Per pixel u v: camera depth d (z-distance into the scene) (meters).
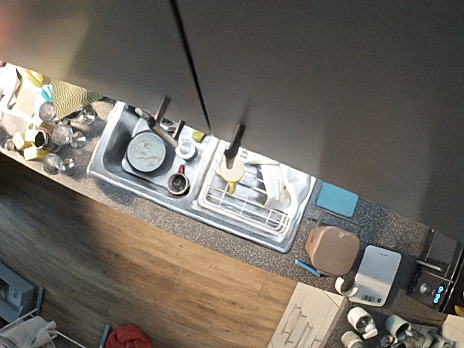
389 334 1.033
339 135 0.245
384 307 1.045
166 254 1.956
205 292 1.945
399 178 0.290
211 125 0.431
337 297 1.209
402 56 0.106
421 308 1.043
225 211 1.067
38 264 1.948
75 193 1.973
